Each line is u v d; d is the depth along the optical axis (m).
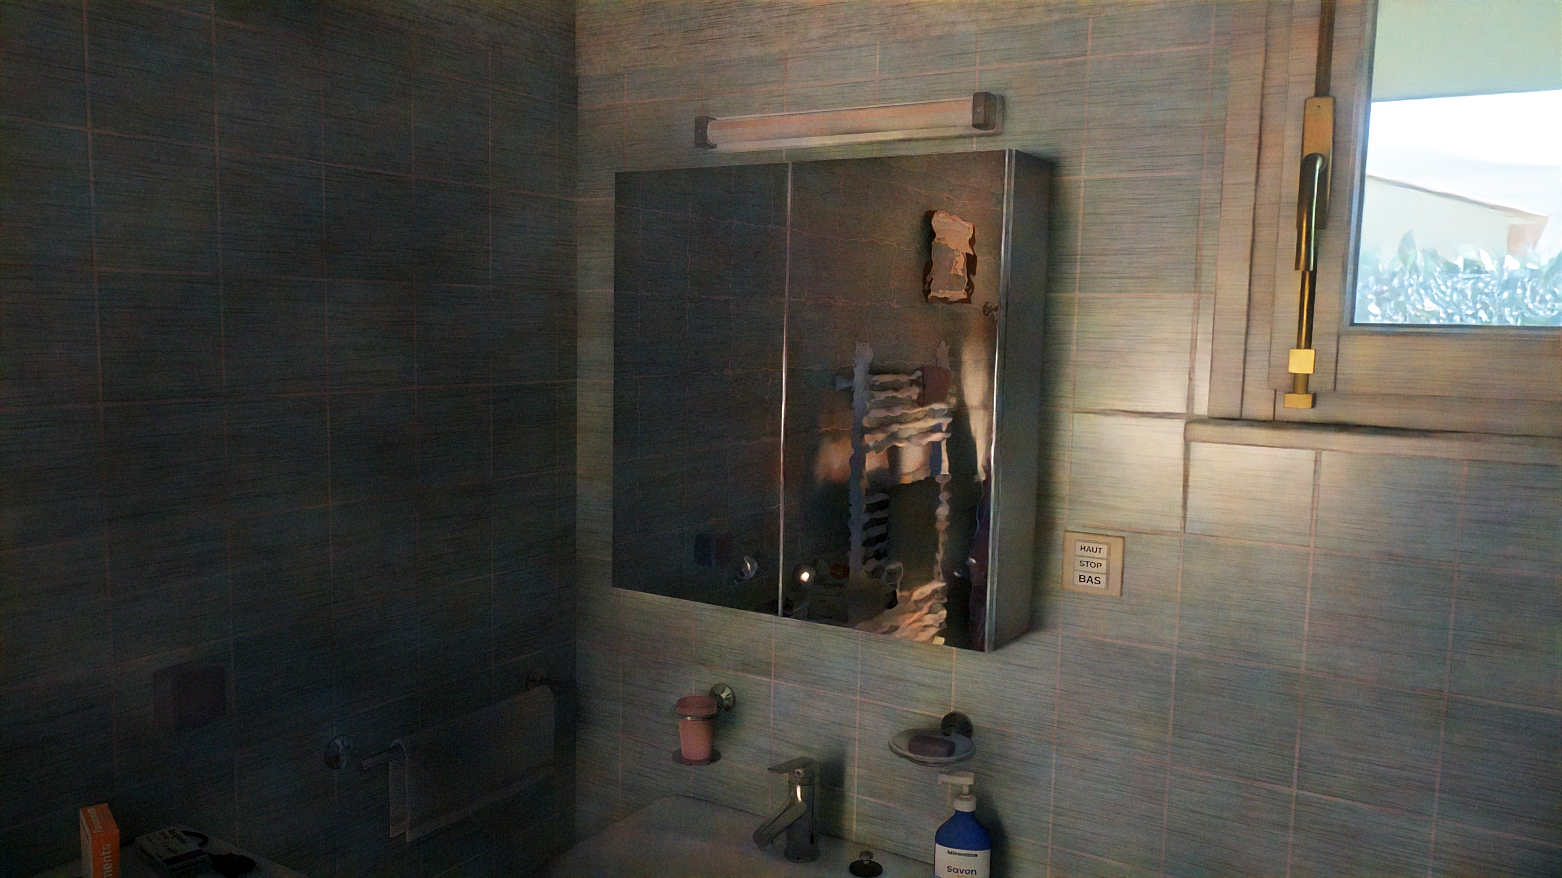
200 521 1.421
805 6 1.707
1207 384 1.452
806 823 1.690
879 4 1.646
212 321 1.414
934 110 1.544
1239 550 1.448
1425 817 1.364
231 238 1.427
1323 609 1.403
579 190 1.949
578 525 2.011
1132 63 1.467
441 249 1.711
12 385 1.229
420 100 1.658
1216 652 1.472
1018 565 1.533
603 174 1.920
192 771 1.437
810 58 1.703
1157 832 1.530
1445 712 1.344
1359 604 1.382
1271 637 1.437
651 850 1.779
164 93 1.343
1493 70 1.278
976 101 1.513
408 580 1.705
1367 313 1.362
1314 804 1.427
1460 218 1.306
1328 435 1.312
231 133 1.417
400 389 1.666
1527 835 1.312
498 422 1.836
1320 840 1.426
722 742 1.888
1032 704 1.606
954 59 1.589
